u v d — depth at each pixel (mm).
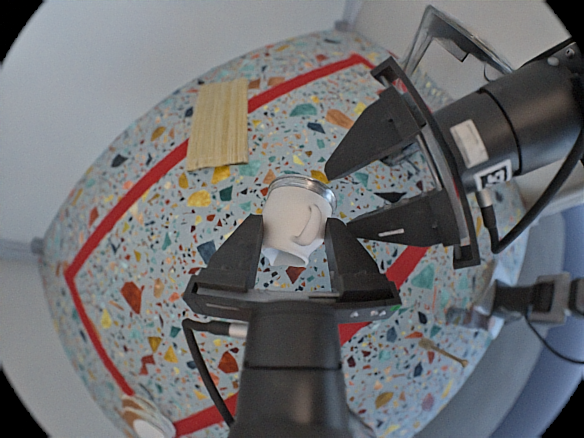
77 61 113
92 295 222
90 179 283
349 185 302
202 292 108
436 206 92
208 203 283
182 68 313
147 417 142
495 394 656
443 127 72
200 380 209
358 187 302
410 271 270
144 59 226
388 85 98
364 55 420
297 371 63
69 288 215
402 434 178
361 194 299
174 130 318
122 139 311
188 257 260
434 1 202
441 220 91
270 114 332
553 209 221
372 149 118
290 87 356
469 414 633
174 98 343
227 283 108
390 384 218
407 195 304
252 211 283
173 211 277
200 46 294
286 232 172
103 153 301
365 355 234
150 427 128
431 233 103
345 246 149
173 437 157
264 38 380
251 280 130
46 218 224
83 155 256
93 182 281
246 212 282
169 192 284
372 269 130
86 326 201
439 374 218
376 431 186
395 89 87
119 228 262
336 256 140
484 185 69
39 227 208
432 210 94
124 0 93
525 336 815
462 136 64
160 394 189
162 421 160
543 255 1076
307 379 60
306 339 76
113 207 271
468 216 82
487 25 147
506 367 741
